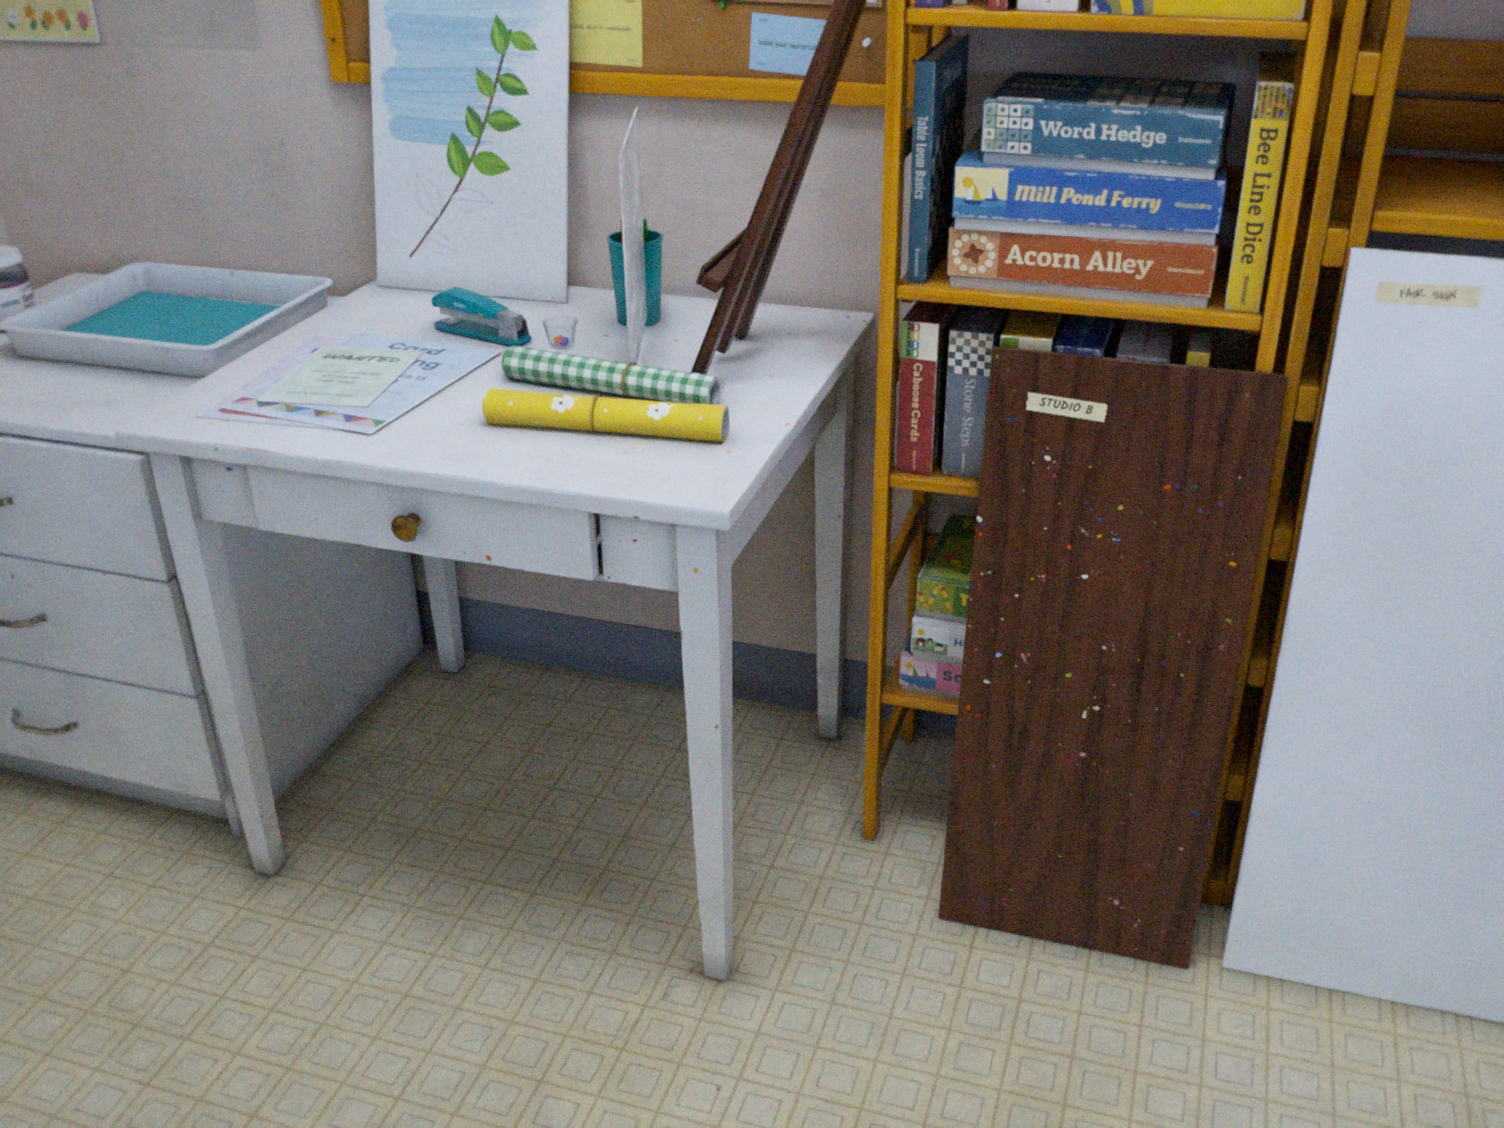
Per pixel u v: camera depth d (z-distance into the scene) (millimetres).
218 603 1774
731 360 1805
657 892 1947
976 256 1609
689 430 1574
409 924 1900
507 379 1761
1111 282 1575
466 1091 1655
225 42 2101
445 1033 1733
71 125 2255
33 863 2016
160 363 1927
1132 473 1627
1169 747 1717
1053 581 1696
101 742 2029
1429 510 1527
